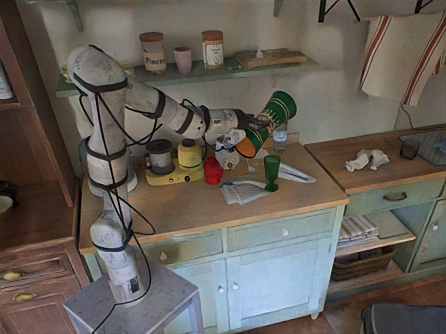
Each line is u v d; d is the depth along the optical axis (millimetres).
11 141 1633
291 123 2012
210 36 1485
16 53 1229
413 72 1652
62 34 1475
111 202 1025
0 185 1675
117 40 1540
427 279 2512
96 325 1158
